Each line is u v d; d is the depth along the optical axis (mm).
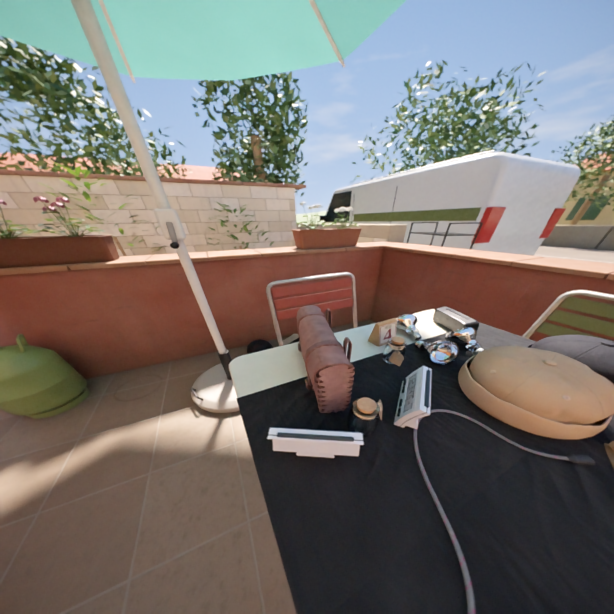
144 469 879
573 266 881
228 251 1462
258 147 3946
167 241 3127
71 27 901
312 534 242
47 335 1171
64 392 1113
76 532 702
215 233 3313
